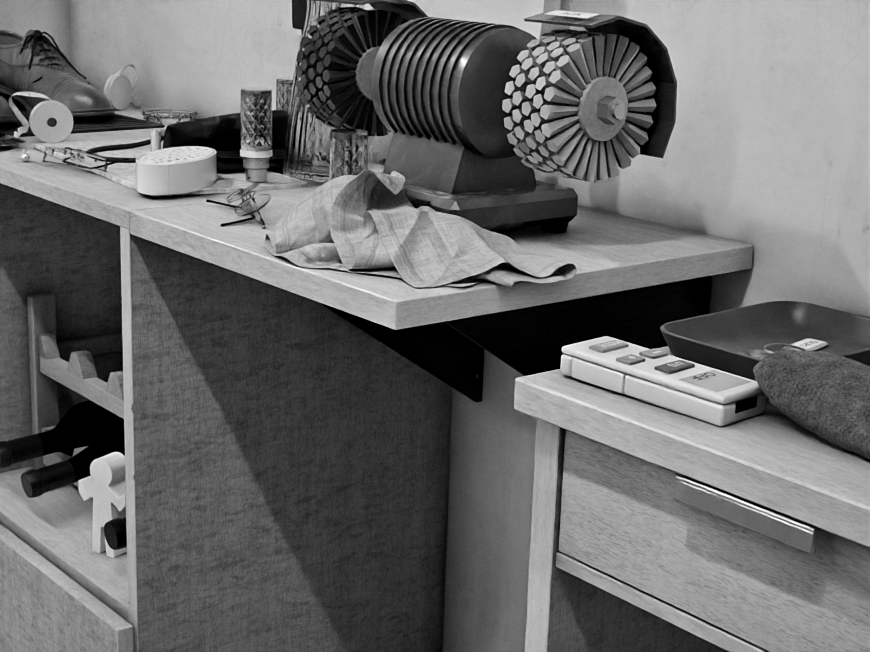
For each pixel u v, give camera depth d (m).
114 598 1.540
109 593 1.550
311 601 1.638
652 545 1.066
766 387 1.020
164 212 1.392
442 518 1.735
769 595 0.988
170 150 1.527
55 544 1.666
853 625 0.937
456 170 1.301
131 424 1.451
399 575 1.712
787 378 1.010
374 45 1.433
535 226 1.383
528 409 1.114
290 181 1.555
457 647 1.760
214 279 1.471
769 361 1.022
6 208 1.804
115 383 1.694
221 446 1.519
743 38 1.314
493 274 1.149
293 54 1.860
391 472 1.670
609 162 1.235
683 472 1.000
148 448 1.466
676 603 1.055
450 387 1.698
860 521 0.893
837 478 0.933
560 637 1.174
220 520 1.538
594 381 1.101
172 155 1.495
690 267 1.286
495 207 1.290
